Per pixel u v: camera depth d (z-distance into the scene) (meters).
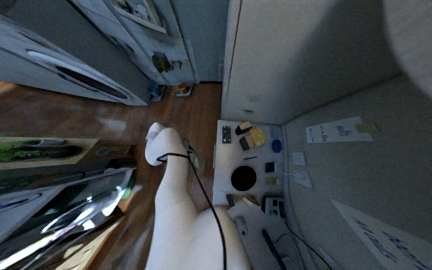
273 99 0.387
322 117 0.381
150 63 1.311
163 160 0.244
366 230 0.327
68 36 0.993
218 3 0.832
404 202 0.286
